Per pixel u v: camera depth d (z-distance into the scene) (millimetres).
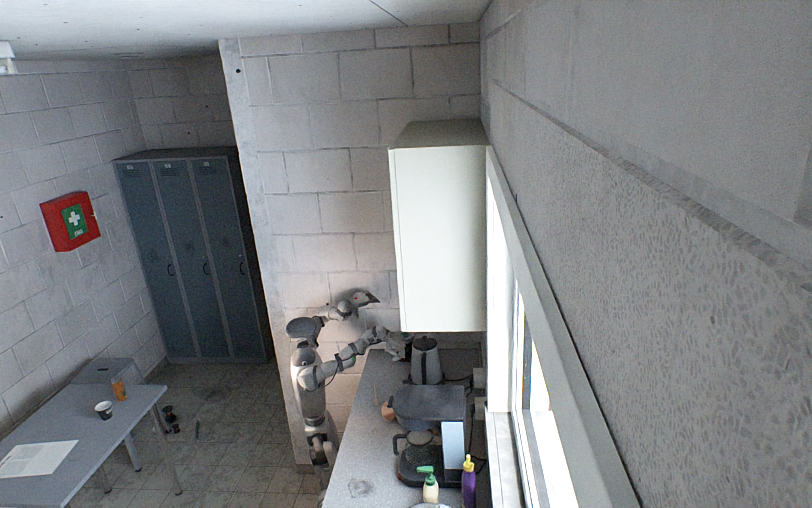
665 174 253
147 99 3929
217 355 4200
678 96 224
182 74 3834
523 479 1378
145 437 3428
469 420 2092
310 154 2302
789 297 152
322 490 2630
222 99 3880
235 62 2178
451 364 2484
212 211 3715
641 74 268
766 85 160
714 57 192
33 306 2965
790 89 149
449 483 1744
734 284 182
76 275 3302
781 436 157
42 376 3017
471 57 2090
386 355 2594
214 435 3408
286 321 2650
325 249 2474
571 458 377
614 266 324
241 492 2932
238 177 3723
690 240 216
